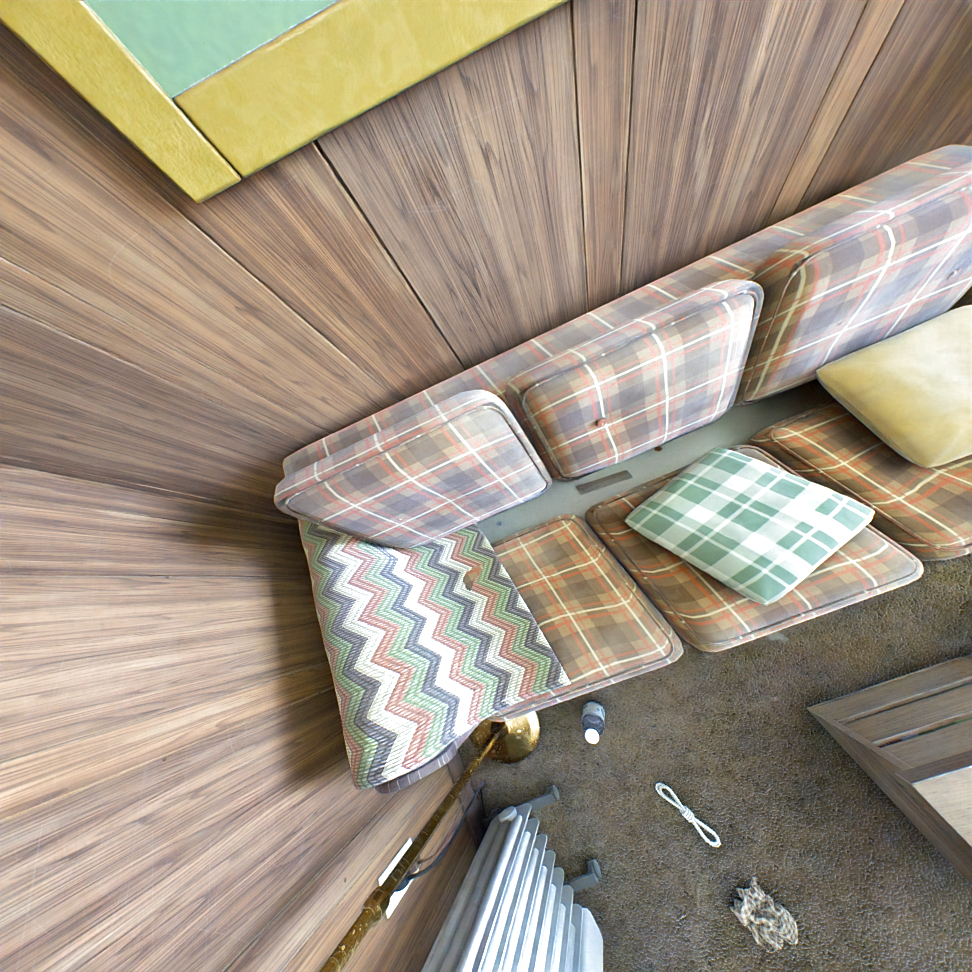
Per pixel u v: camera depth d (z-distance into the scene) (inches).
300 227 16.38
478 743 39.89
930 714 26.07
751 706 35.18
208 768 21.24
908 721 26.23
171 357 19.71
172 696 22.02
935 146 25.46
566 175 18.42
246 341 20.41
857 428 29.45
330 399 26.88
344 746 29.62
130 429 23.00
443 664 27.08
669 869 31.68
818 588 24.89
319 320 20.83
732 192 22.92
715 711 35.80
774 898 29.21
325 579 29.04
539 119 15.89
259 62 11.39
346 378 25.56
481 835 35.49
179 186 13.29
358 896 23.49
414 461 22.24
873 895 27.85
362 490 22.97
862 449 28.79
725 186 22.34
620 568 30.58
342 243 17.59
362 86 12.64
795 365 27.28
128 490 27.93
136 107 11.33
